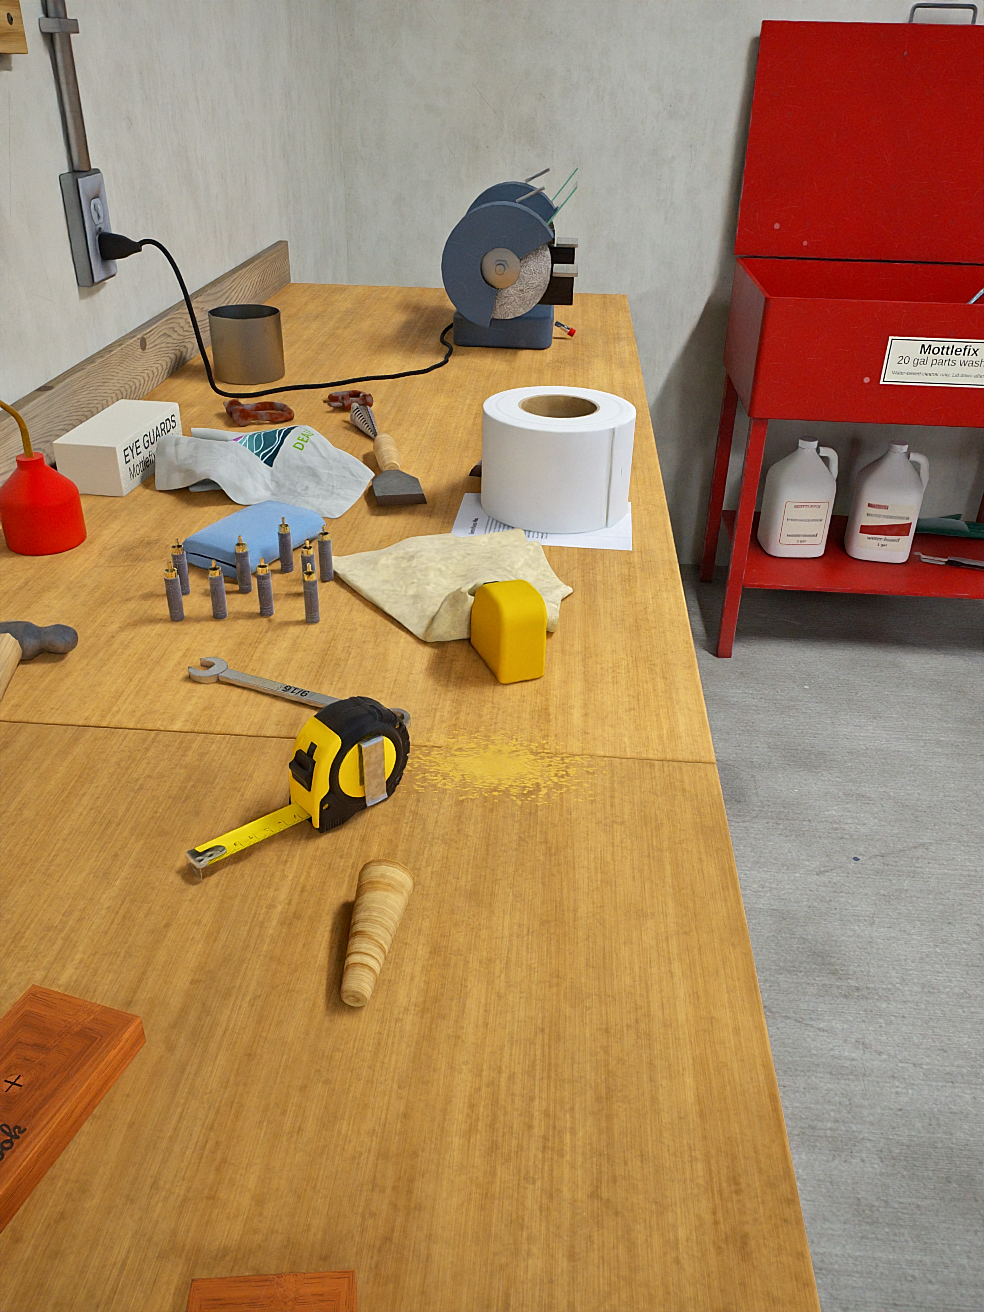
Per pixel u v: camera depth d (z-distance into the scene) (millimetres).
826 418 2305
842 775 2217
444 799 663
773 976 1727
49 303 1183
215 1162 444
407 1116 465
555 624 843
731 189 2608
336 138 2553
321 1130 459
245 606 887
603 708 760
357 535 1021
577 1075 486
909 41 2387
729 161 2577
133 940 553
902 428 2876
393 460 1145
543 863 613
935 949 1787
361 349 1656
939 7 2356
